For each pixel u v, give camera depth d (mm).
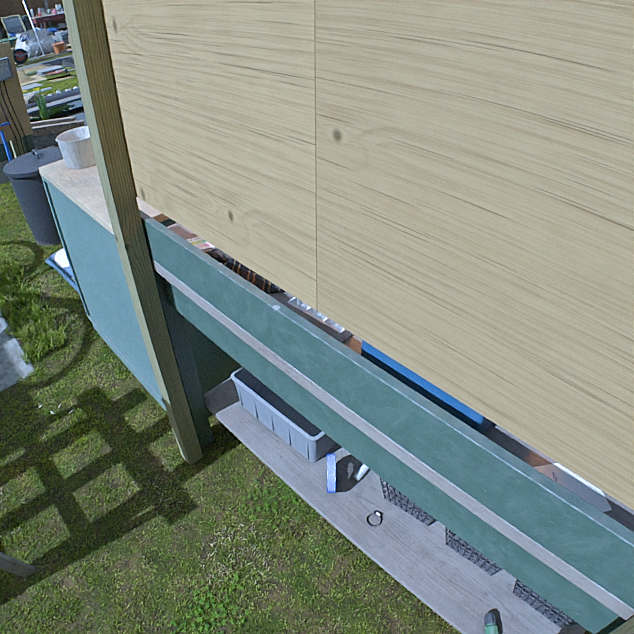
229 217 850
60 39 11362
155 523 1562
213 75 698
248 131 699
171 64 767
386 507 1403
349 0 469
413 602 1352
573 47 339
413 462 779
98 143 1007
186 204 951
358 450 963
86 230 1678
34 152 2796
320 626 1300
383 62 479
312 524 1574
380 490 1450
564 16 332
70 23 858
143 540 1510
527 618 1112
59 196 1789
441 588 1197
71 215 1761
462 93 432
